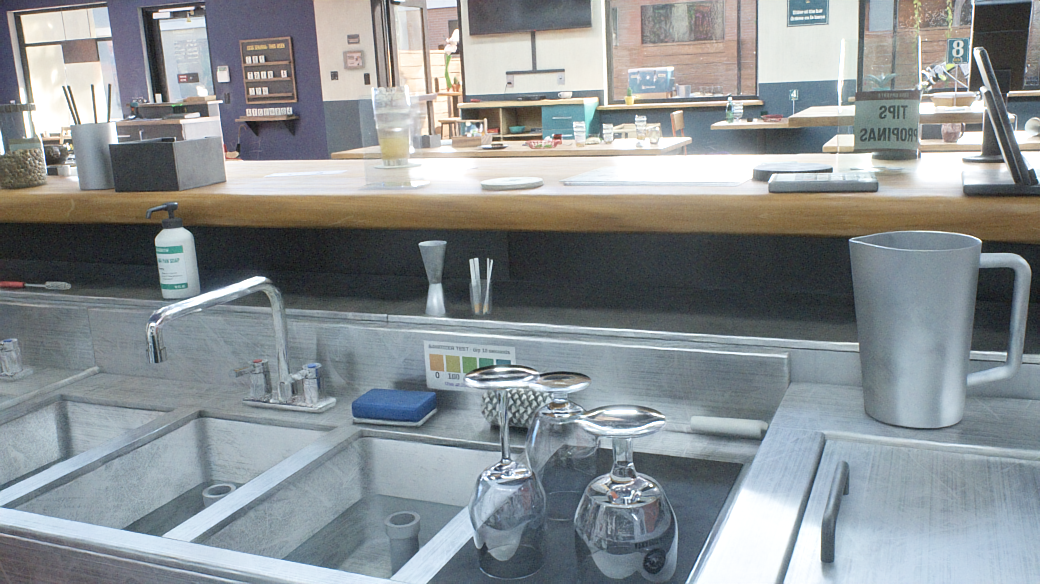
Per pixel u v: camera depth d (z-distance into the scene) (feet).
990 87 3.763
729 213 4.431
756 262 5.005
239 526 3.782
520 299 5.073
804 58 26.615
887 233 3.728
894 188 4.339
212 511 3.761
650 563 2.944
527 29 29.213
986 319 4.258
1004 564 2.637
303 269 6.162
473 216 4.938
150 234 6.605
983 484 3.127
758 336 4.176
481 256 5.633
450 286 5.470
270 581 3.156
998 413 3.646
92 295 5.718
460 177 5.726
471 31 29.943
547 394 4.382
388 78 32.370
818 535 2.849
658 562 2.958
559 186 5.042
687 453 4.083
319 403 4.833
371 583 3.162
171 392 5.256
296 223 5.346
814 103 26.781
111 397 5.222
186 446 4.882
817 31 26.325
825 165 4.910
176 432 4.813
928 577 2.592
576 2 28.426
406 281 5.663
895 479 3.196
